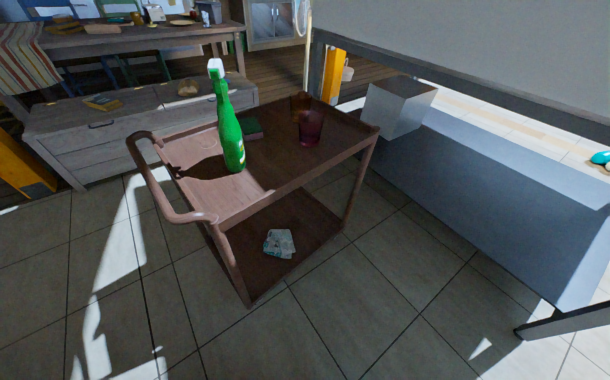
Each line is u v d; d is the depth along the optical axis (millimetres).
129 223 1300
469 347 917
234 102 1675
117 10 2859
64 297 1007
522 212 1146
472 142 1610
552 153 1950
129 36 1490
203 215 424
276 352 886
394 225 1346
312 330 944
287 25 4065
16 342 884
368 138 710
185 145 683
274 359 870
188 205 865
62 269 1097
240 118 810
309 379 831
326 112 868
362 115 1709
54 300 997
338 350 897
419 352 900
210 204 518
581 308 755
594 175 1748
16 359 847
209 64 422
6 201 1390
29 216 1315
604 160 1788
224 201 526
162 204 428
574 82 556
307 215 1226
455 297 1057
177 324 945
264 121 803
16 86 1337
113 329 925
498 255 966
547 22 556
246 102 1733
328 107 868
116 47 1524
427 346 915
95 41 1414
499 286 1101
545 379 851
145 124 1419
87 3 2692
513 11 597
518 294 1076
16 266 1101
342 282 1092
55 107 1362
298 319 971
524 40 600
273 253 1045
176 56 3536
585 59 530
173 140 693
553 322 810
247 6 3524
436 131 1707
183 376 826
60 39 1381
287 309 999
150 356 865
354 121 800
